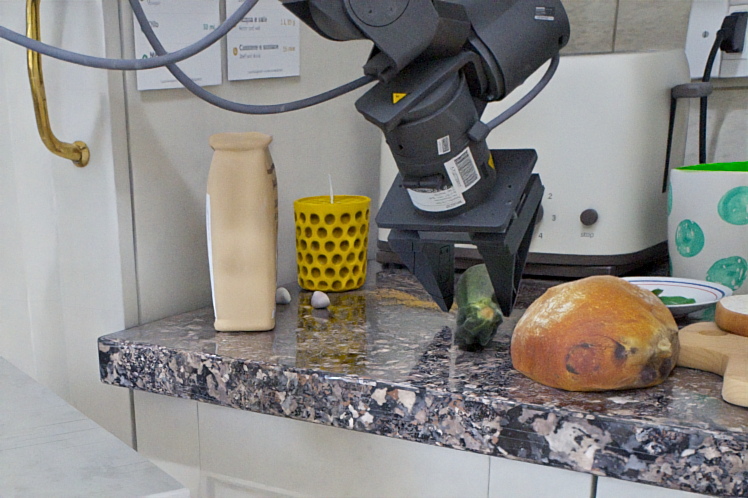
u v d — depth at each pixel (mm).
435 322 937
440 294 928
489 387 753
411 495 839
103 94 904
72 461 721
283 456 902
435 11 748
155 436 983
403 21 745
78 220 962
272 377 834
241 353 864
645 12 1193
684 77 1055
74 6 896
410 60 758
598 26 1224
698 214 957
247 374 848
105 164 925
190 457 965
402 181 824
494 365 804
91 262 967
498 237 836
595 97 1001
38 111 893
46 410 829
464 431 750
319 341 891
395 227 869
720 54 1137
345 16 740
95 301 978
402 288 1074
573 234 1044
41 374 1053
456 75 774
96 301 977
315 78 1103
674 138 1059
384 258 1174
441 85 774
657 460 678
